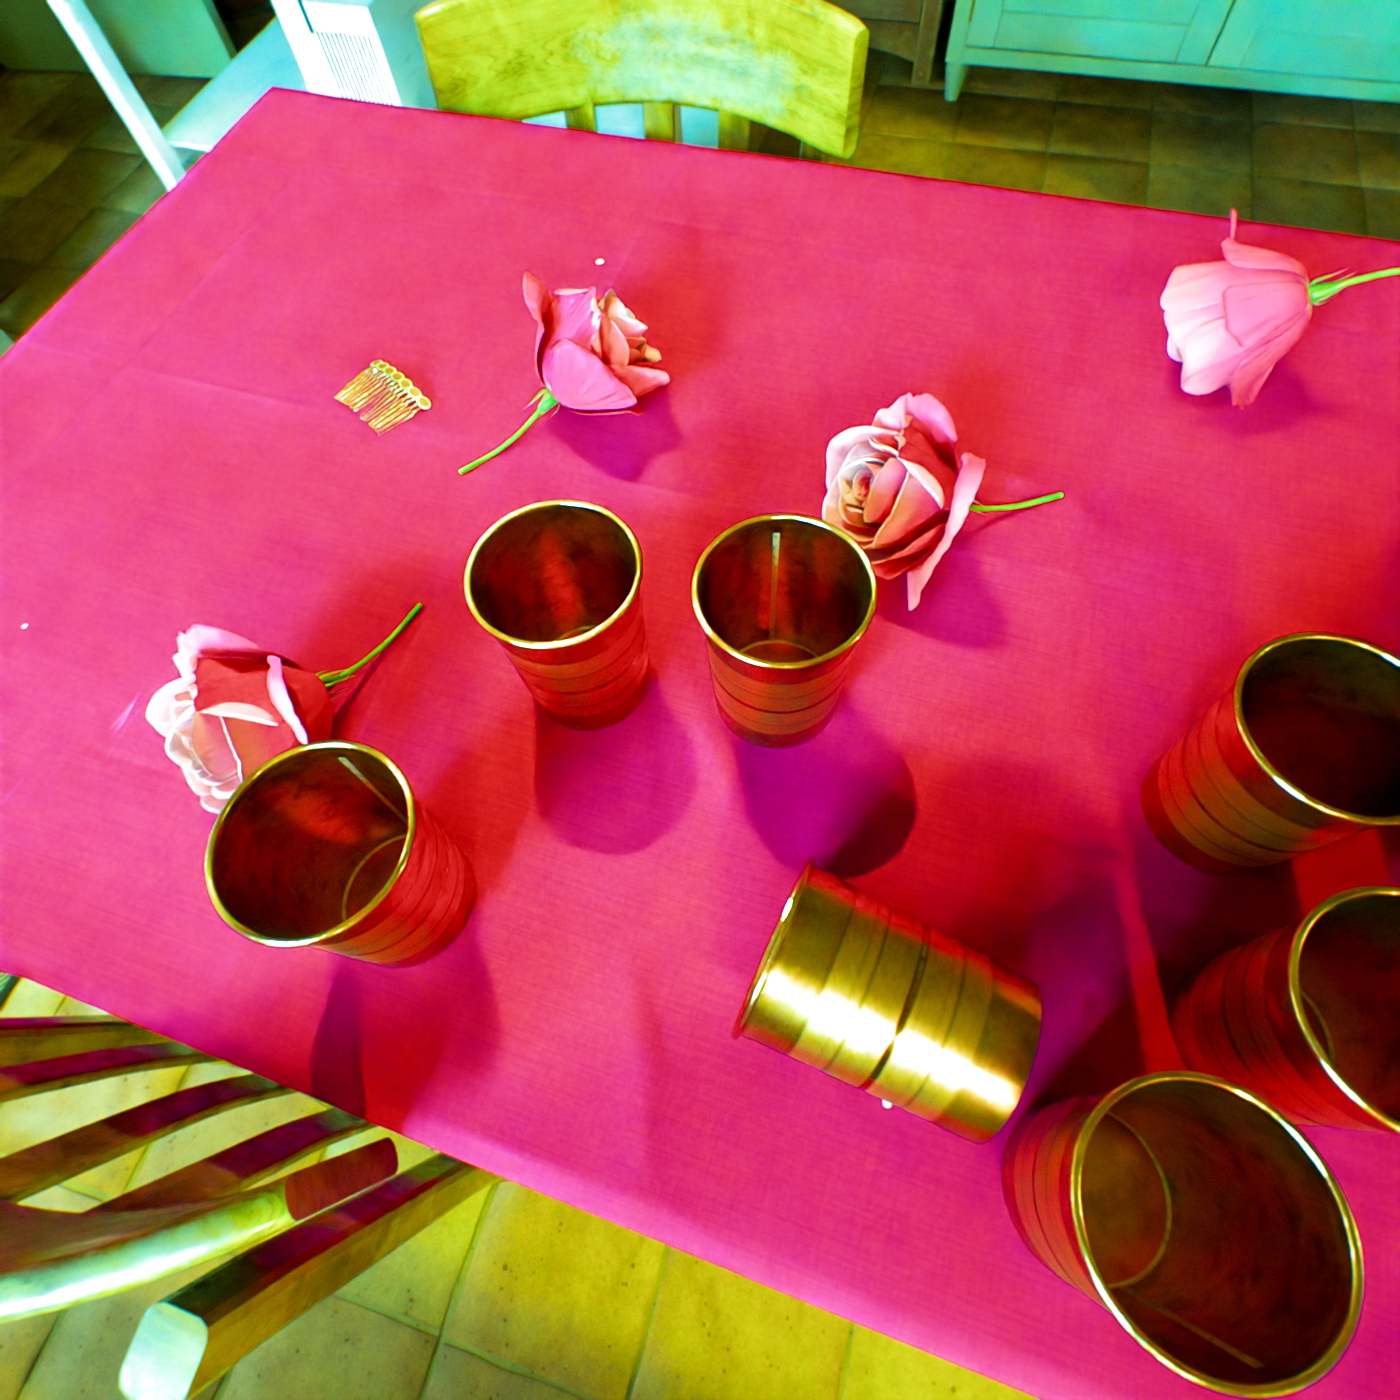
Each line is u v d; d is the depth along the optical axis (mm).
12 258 1916
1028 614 445
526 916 383
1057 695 422
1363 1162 320
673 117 755
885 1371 885
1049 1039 347
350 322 589
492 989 368
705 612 370
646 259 603
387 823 388
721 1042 353
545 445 523
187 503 516
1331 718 346
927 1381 879
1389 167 1791
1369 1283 303
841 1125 336
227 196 669
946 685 428
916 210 611
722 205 627
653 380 494
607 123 1625
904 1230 318
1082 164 1856
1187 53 1777
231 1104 513
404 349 572
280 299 605
